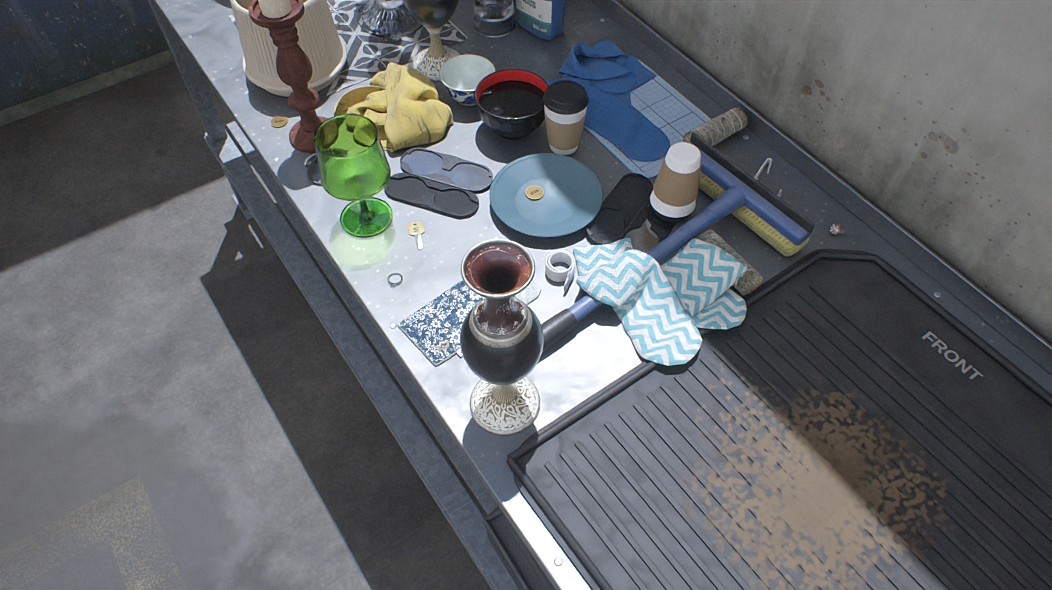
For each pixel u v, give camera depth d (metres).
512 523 0.868
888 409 0.936
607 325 1.013
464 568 1.598
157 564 1.599
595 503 0.869
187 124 2.366
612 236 1.097
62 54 2.346
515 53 1.339
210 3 1.419
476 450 0.911
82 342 1.911
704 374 0.966
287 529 1.643
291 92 1.243
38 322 1.945
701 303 1.013
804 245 1.071
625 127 1.213
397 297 1.038
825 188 1.149
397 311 1.025
